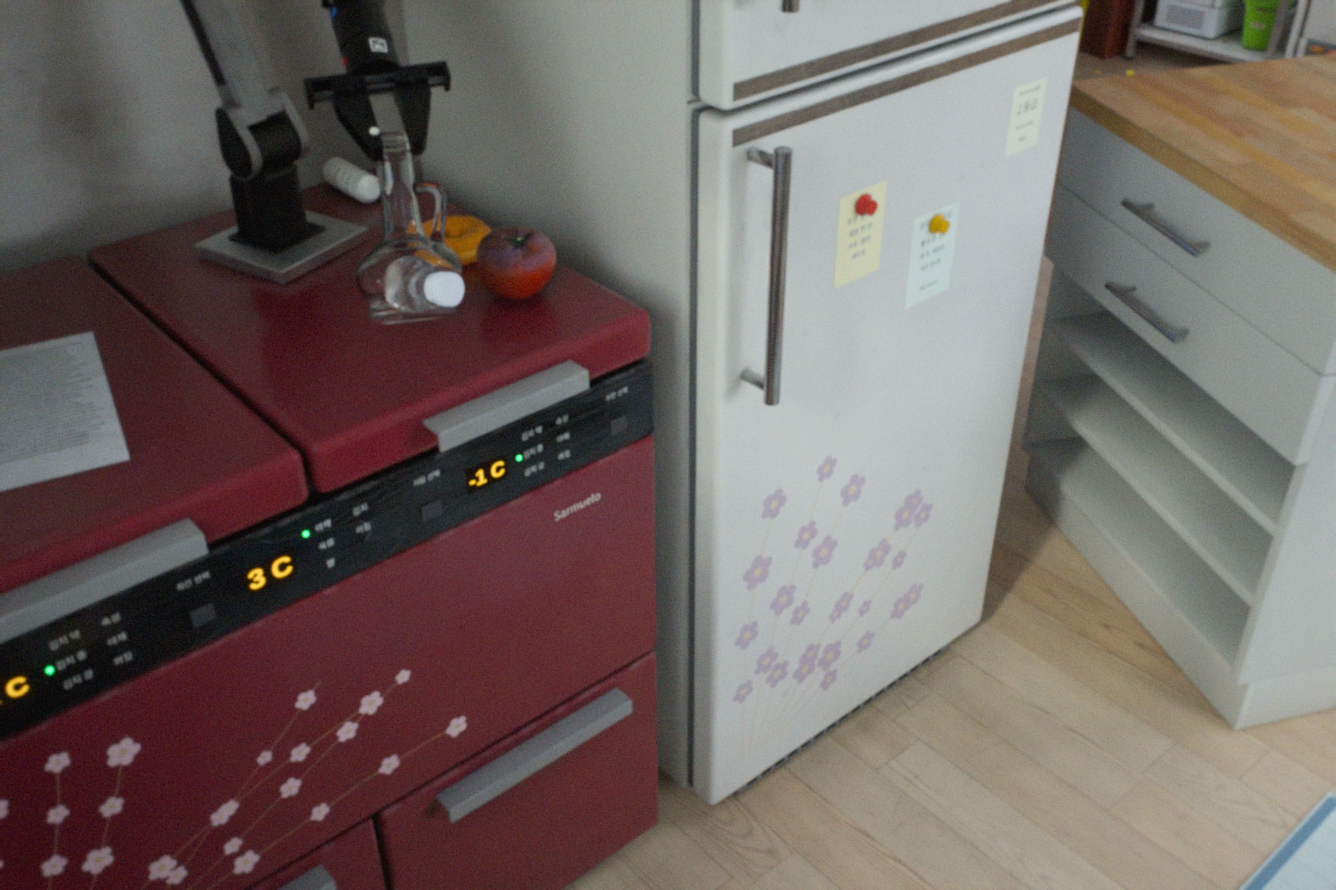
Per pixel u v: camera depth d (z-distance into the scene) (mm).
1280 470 2218
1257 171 2045
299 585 1396
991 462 2258
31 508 1249
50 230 1796
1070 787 2218
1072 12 1853
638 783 1993
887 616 2247
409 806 1666
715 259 1596
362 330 1537
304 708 1475
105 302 1601
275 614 1395
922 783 2227
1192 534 2316
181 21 1793
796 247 1669
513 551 1592
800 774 2246
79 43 1720
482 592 1587
